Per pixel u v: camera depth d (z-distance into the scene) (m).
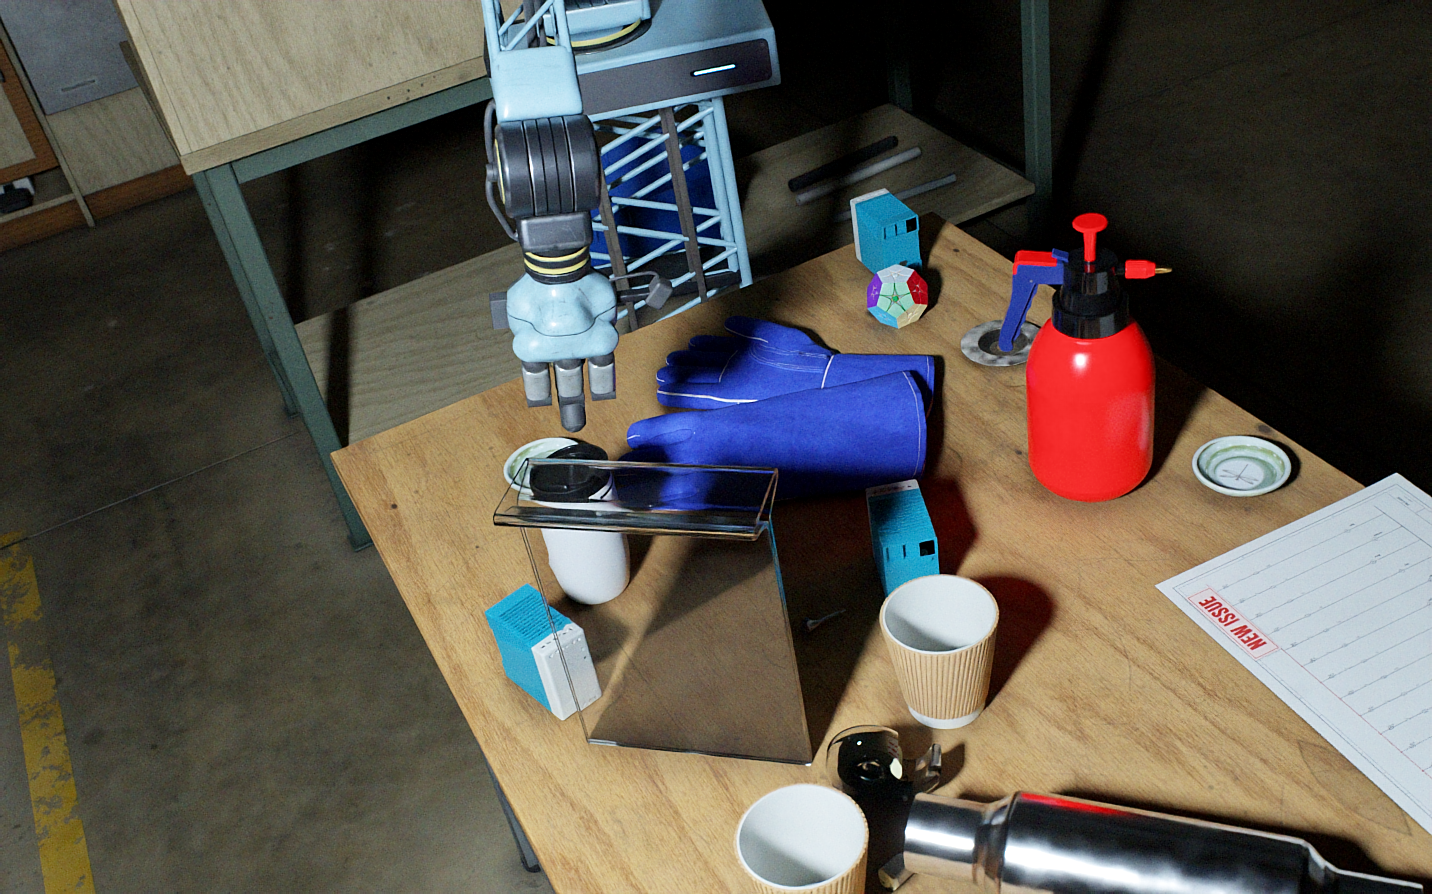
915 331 1.843
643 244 3.148
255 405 3.486
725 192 2.273
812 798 1.161
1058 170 3.787
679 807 1.301
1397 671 1.294
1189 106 3.956
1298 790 1.214
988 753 1.295
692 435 1.689
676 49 1.905
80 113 4.272
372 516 1.713
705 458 1.661
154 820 2.481
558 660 1.367
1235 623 1.369
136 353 3.778
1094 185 3.697
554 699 1.388
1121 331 1.425
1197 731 1.278
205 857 2.399
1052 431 1.477
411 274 3.886
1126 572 1.447
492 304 1.322
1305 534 1.448
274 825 2.431
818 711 1.365
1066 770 1.267
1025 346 1.764
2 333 3.983
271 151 2.513
